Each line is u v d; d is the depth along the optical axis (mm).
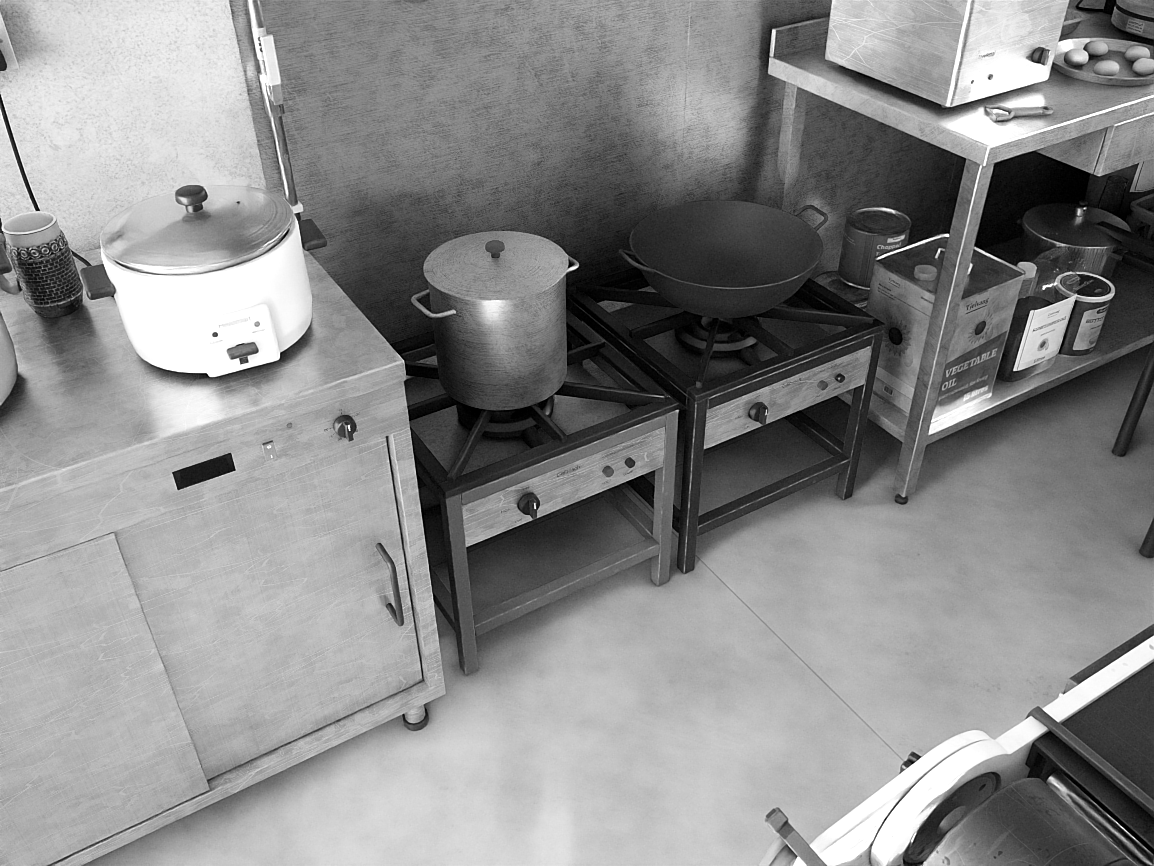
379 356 1496
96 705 1542
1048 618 2207
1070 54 2225
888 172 2776
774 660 2129
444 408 2038
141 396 1427
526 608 2097
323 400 1450
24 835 1599
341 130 1927
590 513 2494
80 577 1416
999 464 2615
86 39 1636
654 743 1975
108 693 1542
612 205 2348
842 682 2082
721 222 2381
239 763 1793
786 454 2661
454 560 1915
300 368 1475
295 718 1808
